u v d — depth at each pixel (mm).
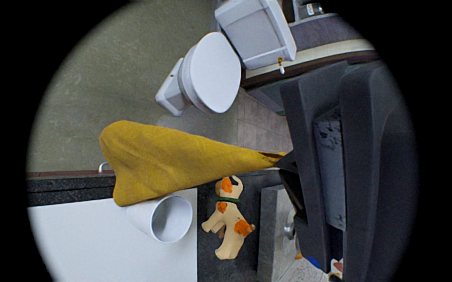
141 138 178
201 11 1400
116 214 282
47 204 206
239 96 1913
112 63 933
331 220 61
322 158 51
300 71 1510
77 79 804
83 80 829
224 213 407
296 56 1461
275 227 608
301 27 1128
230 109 1815
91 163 910
